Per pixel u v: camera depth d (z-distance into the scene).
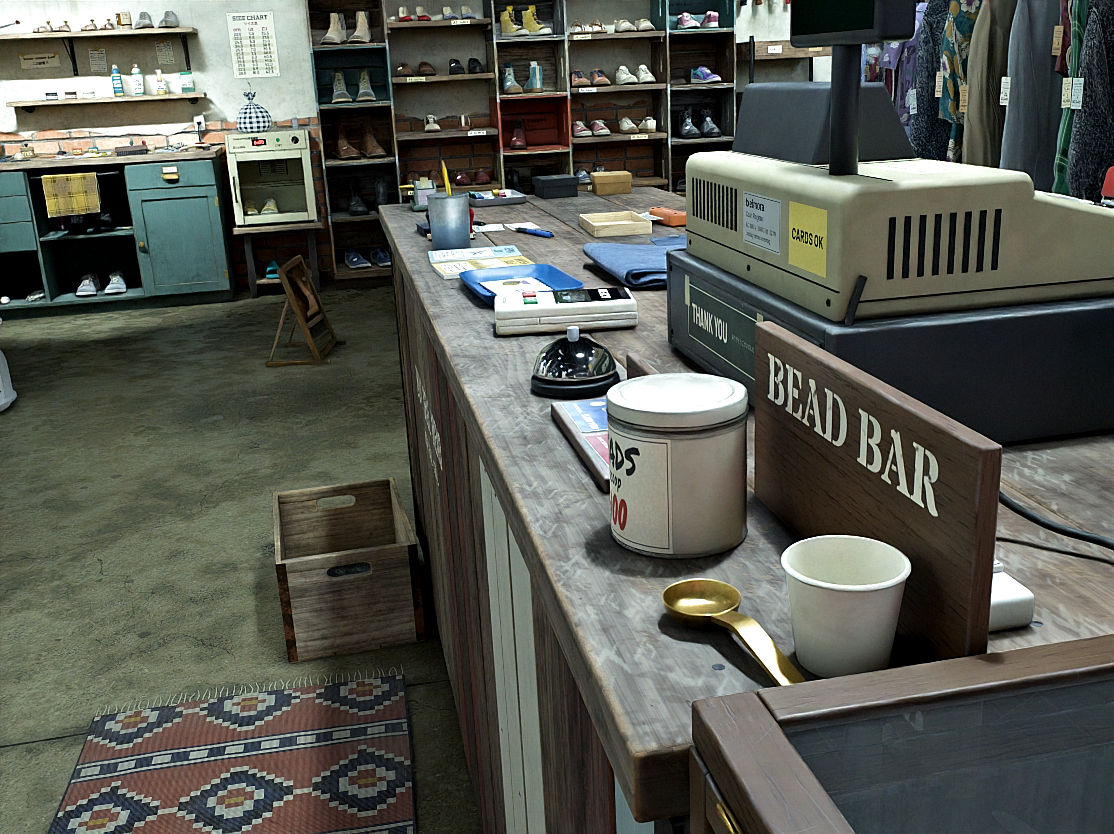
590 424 0.914
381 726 2.166
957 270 0.823
